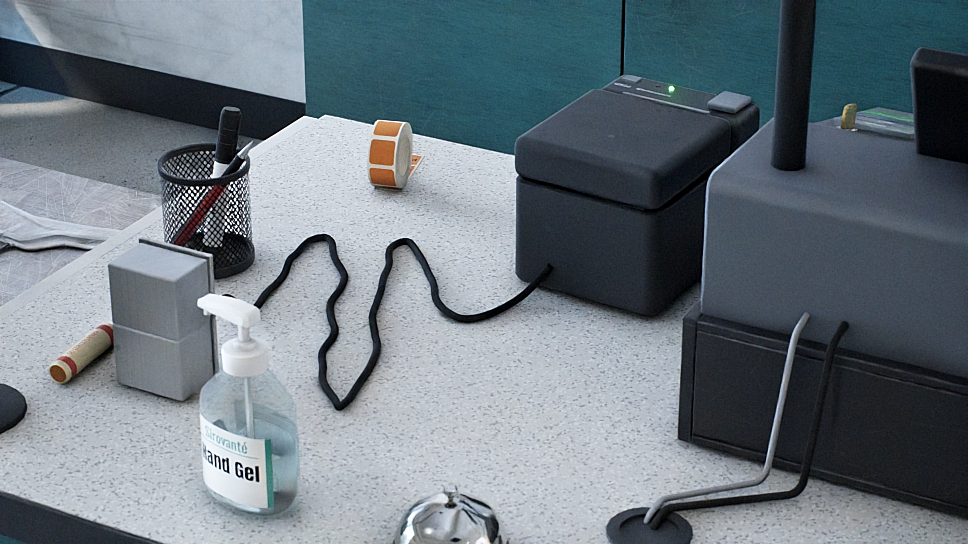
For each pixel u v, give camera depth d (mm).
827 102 3452
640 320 1998
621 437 1821
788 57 1684
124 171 4488
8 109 4767
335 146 2334
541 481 1763
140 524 1709
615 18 3571
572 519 1715
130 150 4579
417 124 3834
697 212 2012
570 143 1983
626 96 2075
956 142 1724
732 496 1744
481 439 1819
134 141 4619
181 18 4604
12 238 2459
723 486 1742
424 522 1633
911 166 1731
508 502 1736
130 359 1873
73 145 4601
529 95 3704
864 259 1679
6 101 4806
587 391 1887
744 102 2061
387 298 2035
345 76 3867
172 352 1847
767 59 3472
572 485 1758
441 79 3775
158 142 4614
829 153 1752
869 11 3361
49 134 4650
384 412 1856
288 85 4540
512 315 2006
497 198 2223
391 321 1996
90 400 1873
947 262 1648
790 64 1686
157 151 4574
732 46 3492
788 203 1693
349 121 2392
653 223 1952
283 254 2113
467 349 1951
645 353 1945
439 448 1806
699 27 3507
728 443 1787
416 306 2021
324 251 2119
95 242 2451
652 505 1732
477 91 3750
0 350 1949
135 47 4691
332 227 2165
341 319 1999
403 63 3799
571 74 3650
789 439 1758
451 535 1623
